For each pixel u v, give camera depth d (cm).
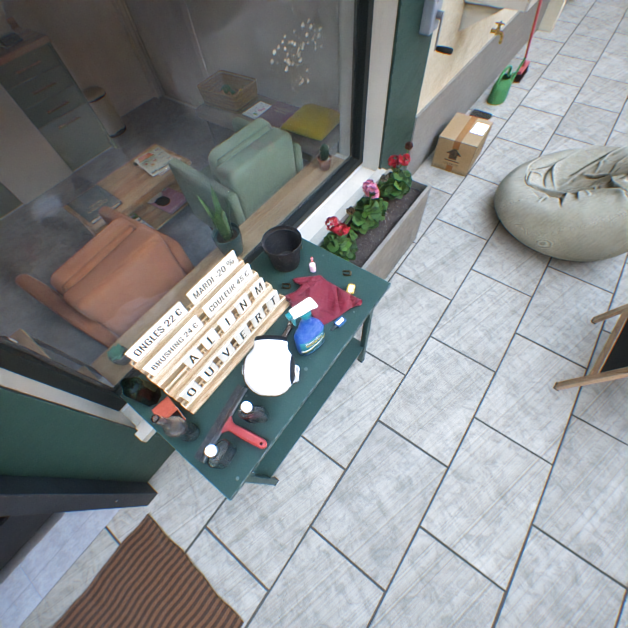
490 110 300.7
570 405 166.4
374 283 121.0
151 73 333.6
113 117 309.1
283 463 162.1
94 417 109.5
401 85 170.5
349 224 184.0
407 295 206.2
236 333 103.4
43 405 90.8
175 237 245.1
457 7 179.7
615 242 176.3
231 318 106.6
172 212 238.0
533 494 148.1
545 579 132.9
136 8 283.9
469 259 216.8
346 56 164.1
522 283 204.7
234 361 107.9
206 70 278.2
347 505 151.2
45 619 136.6
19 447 91.1
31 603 139.7
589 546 137.1
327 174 202.1
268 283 115.8
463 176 257.8
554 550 137.5
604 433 158.7
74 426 104.1
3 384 81.4
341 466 159.9
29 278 155.8
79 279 139.2
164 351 96.2
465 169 252.7
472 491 150.4
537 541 139.4
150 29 293.2
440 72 206.7
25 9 244.8
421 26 155.1
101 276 139.5
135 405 103.7
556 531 140.6
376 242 176.1
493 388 173.5
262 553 143.9
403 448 161.9
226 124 242.9
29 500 93.0
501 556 137.6
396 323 196.8
